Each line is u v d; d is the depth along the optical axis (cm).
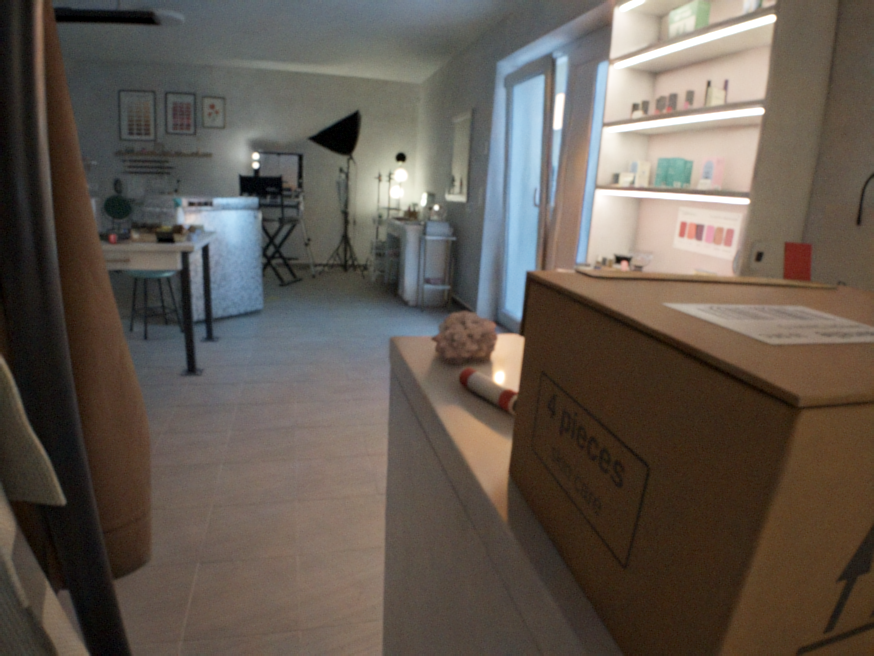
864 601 17.2
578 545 25.5
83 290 35.5
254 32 447.8
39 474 24.6
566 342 27.2
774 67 132.0
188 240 280.3
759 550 14.5
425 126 630.0
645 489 20.0
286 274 624.9
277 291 525.6
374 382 299.1
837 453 14.1
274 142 627.8
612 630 22.0
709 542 16.4
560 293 28.1
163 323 386.1
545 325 29.8
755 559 14.6
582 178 317.7
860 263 56.7
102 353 37.5
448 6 364.6
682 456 17.9
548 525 29.1
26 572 22.4
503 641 30.0
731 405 15.7
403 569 61.0
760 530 14.3
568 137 332.1
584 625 22.8
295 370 308.9
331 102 632.1
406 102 656.5
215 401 257.3
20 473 24.6
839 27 133.8
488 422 43.9
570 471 26.5
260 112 613.1
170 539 154.1
